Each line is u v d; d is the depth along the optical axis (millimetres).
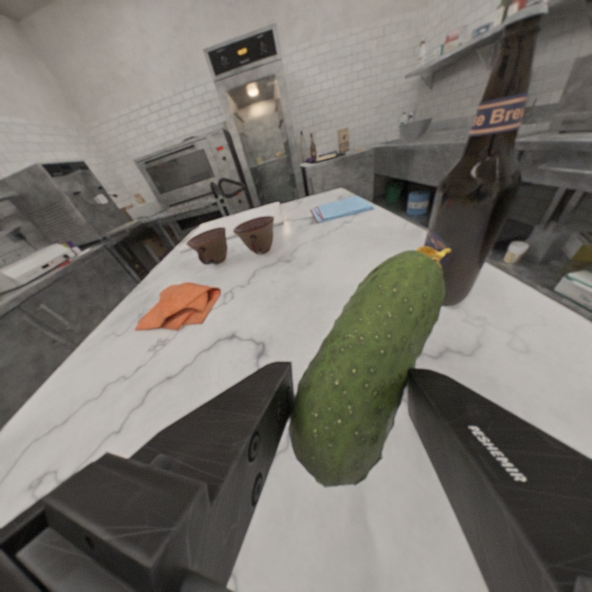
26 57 1621
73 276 1169
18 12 1498
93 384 266
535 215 1364
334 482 69
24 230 1436
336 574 102
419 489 119
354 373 79
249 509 53
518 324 185
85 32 1682
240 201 2053
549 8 849
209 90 2033
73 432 213
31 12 1545
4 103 1424
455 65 1639
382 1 1695
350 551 107
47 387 285
